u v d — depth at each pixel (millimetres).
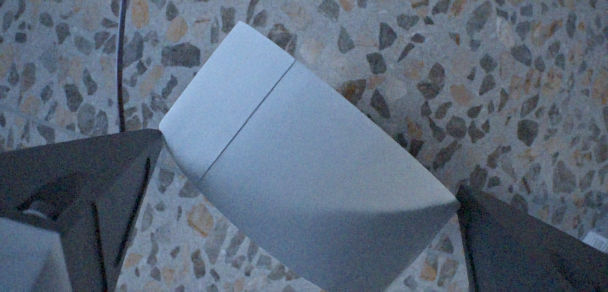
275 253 103
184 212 185
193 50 178
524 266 88
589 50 178
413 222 109
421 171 104
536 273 83
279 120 102
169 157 182
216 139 107
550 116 181
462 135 182
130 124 181
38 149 90
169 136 117
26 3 175
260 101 104
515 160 183
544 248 92
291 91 103
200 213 185
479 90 180
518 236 96
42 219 64
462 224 123
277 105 103
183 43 178
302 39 178
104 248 83
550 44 178
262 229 102
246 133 104
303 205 101
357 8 177
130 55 178
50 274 57
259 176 102
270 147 102
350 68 179
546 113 181
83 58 178
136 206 108
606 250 167
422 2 176
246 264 187
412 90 180
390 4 176
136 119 181
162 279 188
